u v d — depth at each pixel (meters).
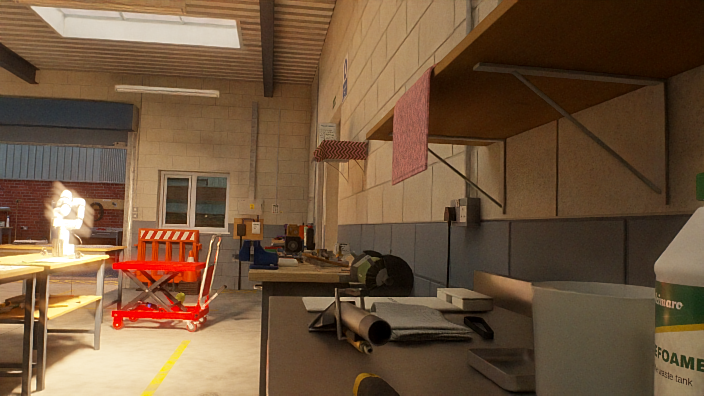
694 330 0.311
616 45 0.674
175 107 8.777
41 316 3.222
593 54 0.711
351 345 0.834
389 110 1.244
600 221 0.966
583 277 1.014
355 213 3.829
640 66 0.753
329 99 5.989
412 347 0.831
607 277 0.940
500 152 1.396
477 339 0.906
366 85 3.559
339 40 5.232
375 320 0.723
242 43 7.063
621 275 0.901
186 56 7.679
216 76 8.691
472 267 1.579
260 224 8.863
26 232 13.062
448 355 0.783
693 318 0.312
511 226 1.340
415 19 2.343
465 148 1.612
